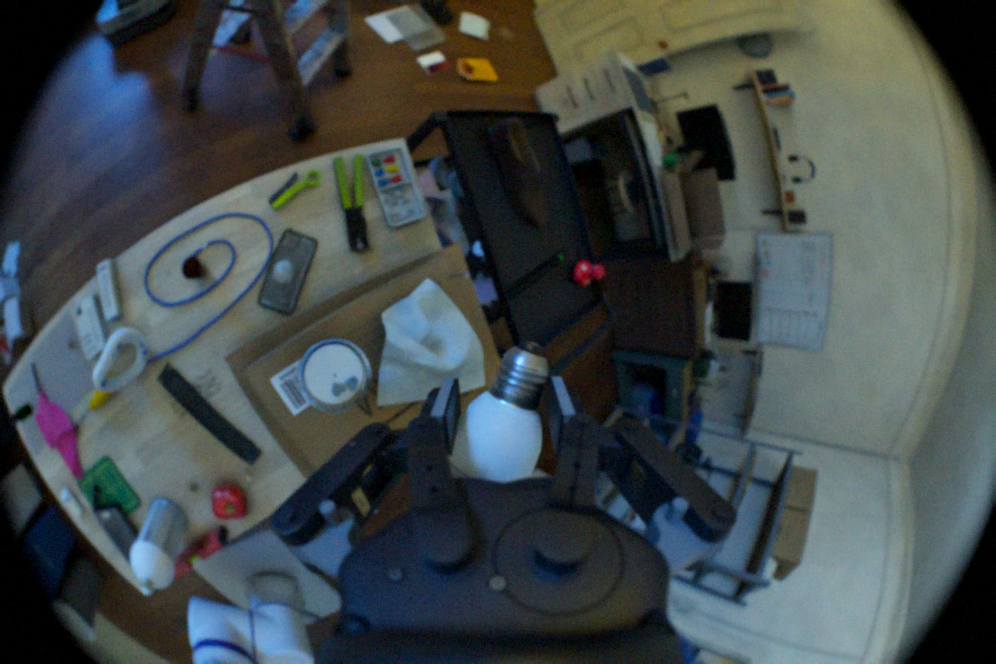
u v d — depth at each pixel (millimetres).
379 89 1069
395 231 570
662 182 1386
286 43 422
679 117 1383
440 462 81
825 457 1371
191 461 328
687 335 1949
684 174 1509
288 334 385
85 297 155
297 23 408
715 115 1192
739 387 2127
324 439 383
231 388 392
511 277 713
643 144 1447
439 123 522
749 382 2025
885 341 846
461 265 569
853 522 760
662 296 1981
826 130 728
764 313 1707
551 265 767
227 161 728
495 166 645
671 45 1084
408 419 473
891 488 624
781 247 1401
